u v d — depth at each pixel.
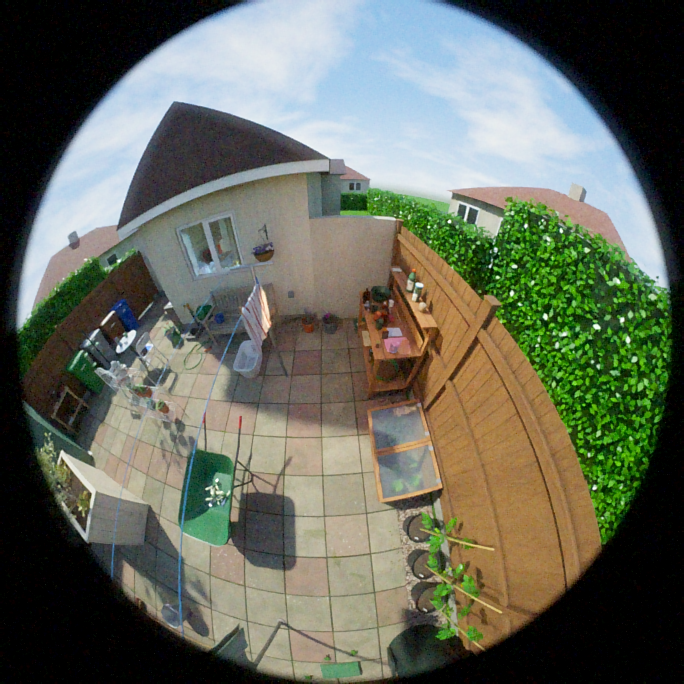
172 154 1.044
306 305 3.301
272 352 2.985
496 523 0.606
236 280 2.787
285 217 2.227
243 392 2.436
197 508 1.014
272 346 3.076
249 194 1.914
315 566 1.018
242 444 1.912
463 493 1.045
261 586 0.763
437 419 1.661
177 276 2.494
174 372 2.551
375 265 2.866
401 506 1.480
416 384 2.149
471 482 0.992
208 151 1.202
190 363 2.723
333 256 2.716
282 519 1.359
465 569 0.647
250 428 2.076
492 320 0.960
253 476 1.658
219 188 1.572
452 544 0.909
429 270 1.692
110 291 2.494
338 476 1.746
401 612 0.585
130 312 3.037
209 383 2.483
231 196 1.873
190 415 2.061
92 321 1.932
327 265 2.811
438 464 1.472
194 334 3.133
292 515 1.407
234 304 3.109
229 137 1.166
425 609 0.494
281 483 1.646
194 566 0.696
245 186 1.826
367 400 2.430
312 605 0.681
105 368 2.121
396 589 0.801
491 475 0.810
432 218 4.623
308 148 1.444
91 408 1.500
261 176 1.599
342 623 0.531
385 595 0.762
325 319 3.234
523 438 0.636
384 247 2.659
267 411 2.267
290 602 0.679
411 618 0.509
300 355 2.955
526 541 0.340
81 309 1.549
